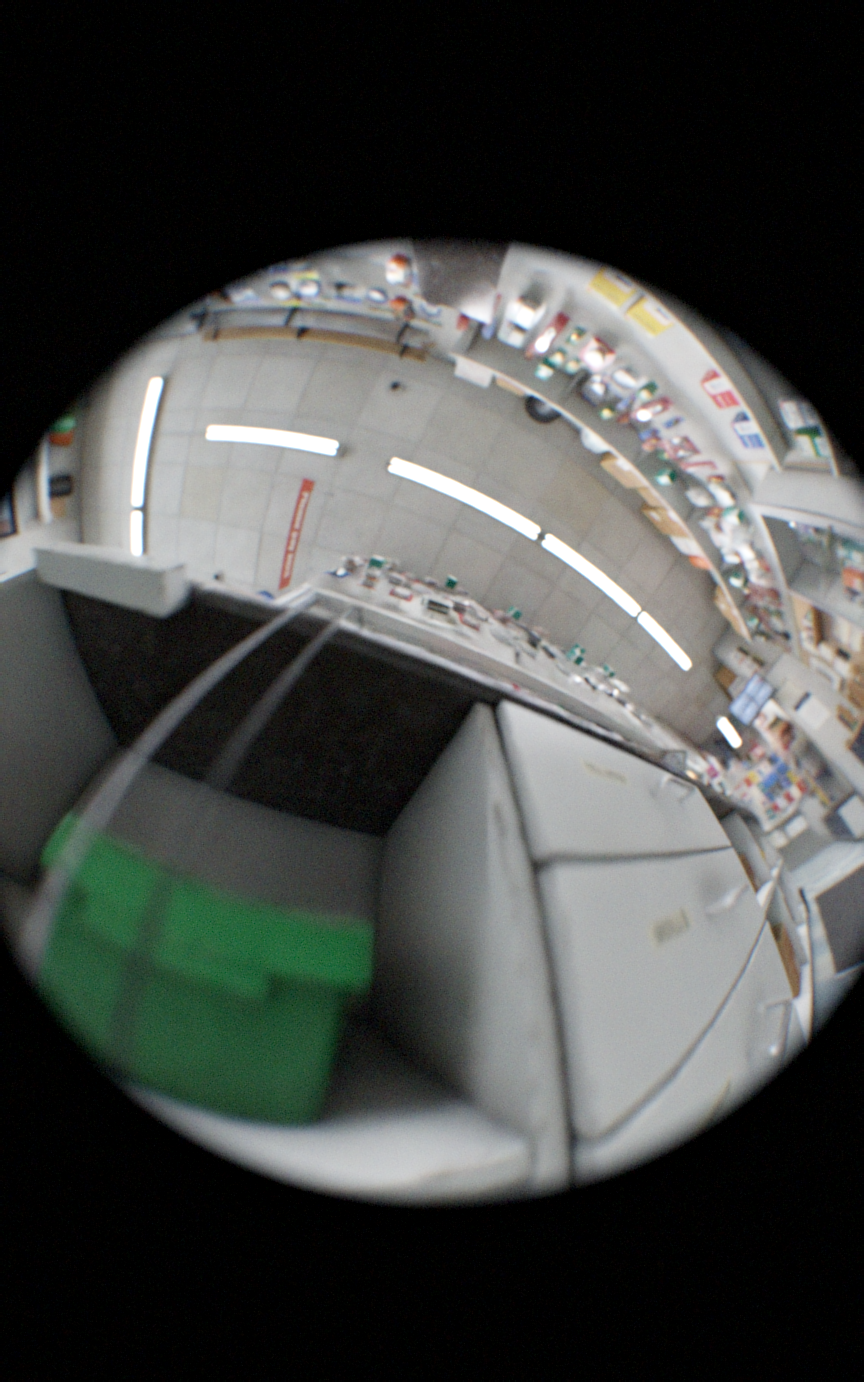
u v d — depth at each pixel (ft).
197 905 0.260
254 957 0.253
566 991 0.285
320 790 1.269
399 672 0.826
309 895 1.172
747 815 2.581
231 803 1.306
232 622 0.664
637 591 7.545
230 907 0.289
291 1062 0.167
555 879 0.438
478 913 0.498
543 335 1.302
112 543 4.453
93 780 0.800
